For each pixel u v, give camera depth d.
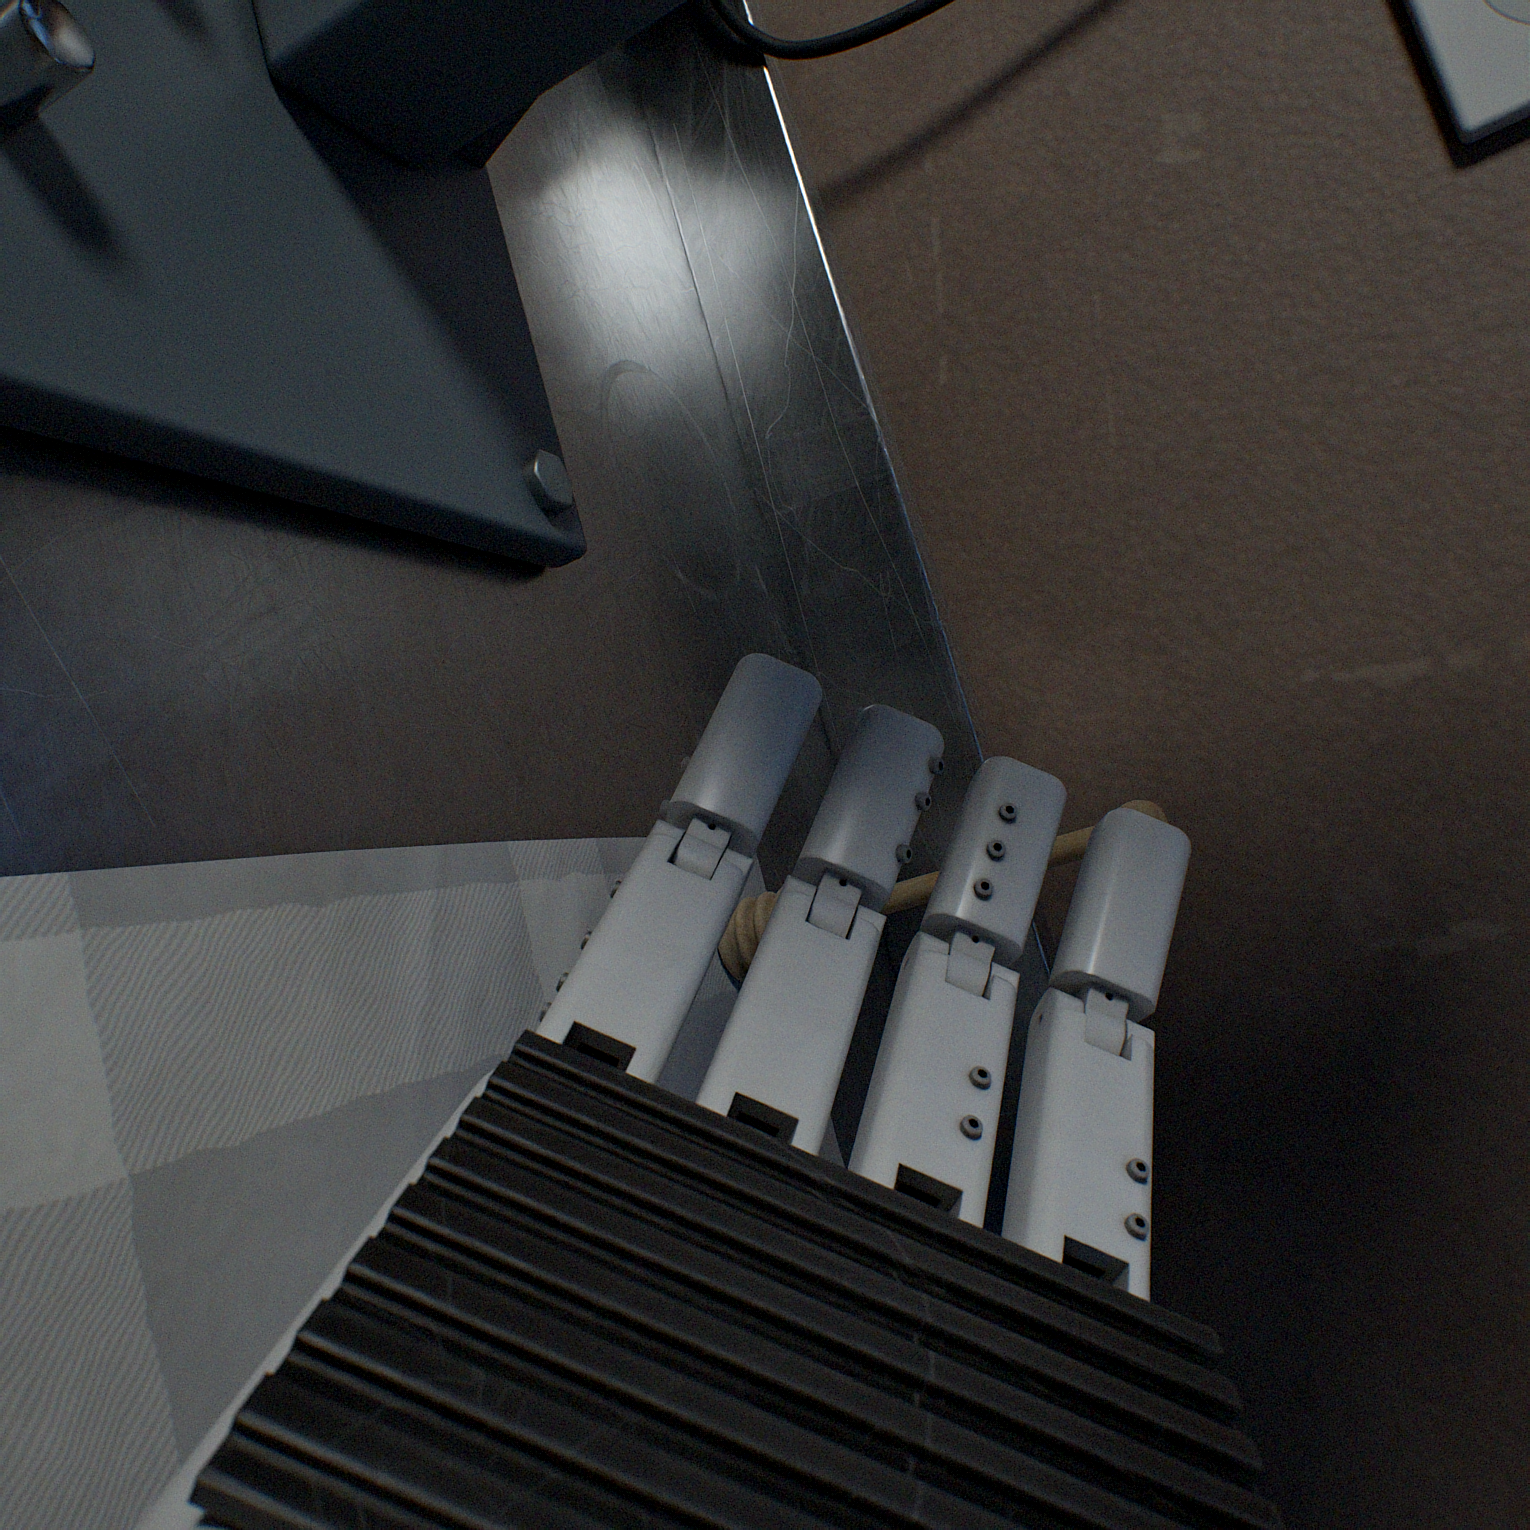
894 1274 0.110
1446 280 0.381
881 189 0.460
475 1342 0.084
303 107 0.247
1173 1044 0.407
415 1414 0.077
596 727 0.293
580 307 0.359
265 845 0.195
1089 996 0.172
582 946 0.160
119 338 0.186
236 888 0.186
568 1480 0.076
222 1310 0.163
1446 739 0.377
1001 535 0.437
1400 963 0.380
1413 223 0.385
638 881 0.161
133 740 0.180
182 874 0.178
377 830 0.218
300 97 0.246
